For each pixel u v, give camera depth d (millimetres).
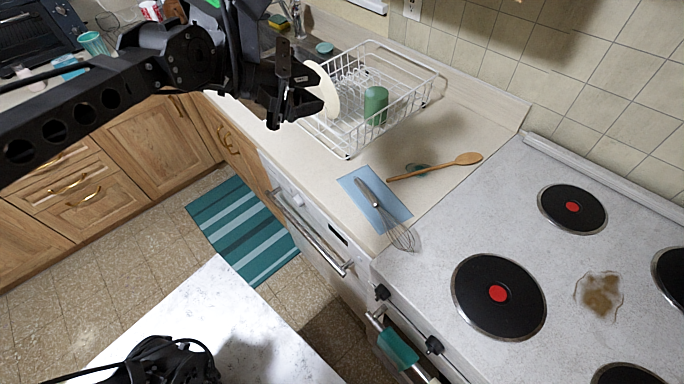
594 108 756
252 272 1699
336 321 1521
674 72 614
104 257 1824
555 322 620
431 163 897
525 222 760
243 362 583
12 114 226
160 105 1616
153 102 1577
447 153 916
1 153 210
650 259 684
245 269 1713
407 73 1148
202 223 1917
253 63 412
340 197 845
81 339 1550
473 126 978
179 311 649
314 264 1539
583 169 827
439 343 644
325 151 955
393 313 783
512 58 838
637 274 667
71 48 1409
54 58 1433
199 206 1998
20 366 1492
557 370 571
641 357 575
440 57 1011
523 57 815
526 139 905
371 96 912
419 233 761
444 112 1027
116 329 1568
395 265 715
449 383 754
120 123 1541
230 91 413
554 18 715
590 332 605
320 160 933
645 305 628
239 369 577
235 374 572
